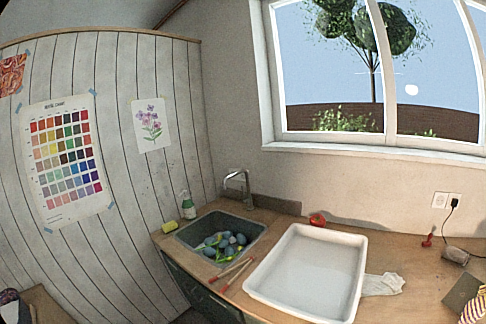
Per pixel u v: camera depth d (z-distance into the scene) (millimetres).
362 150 652
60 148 448
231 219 1018
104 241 632
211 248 874
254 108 931
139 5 863
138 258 792
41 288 215
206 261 645
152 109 838
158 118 877
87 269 517
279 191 986
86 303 442
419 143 589
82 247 521
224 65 962
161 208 938
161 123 897
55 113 402
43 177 375
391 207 633
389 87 612
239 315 525
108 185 671
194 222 951
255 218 959
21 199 258
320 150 758
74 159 514
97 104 579
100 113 601
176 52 885
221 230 1105
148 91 798
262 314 397
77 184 531
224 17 850
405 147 641
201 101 1116
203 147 1178
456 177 402
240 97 963
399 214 612
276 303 383
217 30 911
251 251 697
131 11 897
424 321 180
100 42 494
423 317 196
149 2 878
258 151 996
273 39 871
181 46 903
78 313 367
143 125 808
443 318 138
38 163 351
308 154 826
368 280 432
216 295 590
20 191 257
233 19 822
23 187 274
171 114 944
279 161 933
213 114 1126
